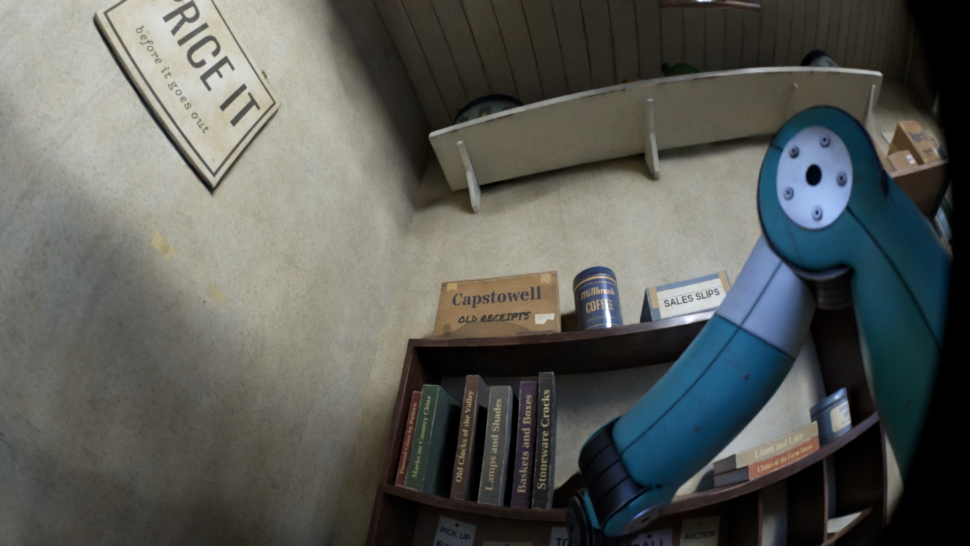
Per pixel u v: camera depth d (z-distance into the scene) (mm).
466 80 1482
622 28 1090
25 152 178
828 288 65
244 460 510
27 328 171
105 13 278
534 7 1151
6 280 142
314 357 766
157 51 403
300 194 796
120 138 358
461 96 1551
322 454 719
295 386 689
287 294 717
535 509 416
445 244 1198
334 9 990
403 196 1341
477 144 1142
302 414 690
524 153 1123
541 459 478
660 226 815
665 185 885
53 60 204
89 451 223
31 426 134
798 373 349
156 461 336
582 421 627
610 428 201
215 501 416
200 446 429
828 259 61
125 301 355
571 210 1023
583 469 204
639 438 161
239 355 564
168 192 456
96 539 162
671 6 633
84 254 290
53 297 226
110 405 288
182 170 486
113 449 267
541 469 466
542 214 1072
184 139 476
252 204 648
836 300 66
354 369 906
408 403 681
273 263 689
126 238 369
